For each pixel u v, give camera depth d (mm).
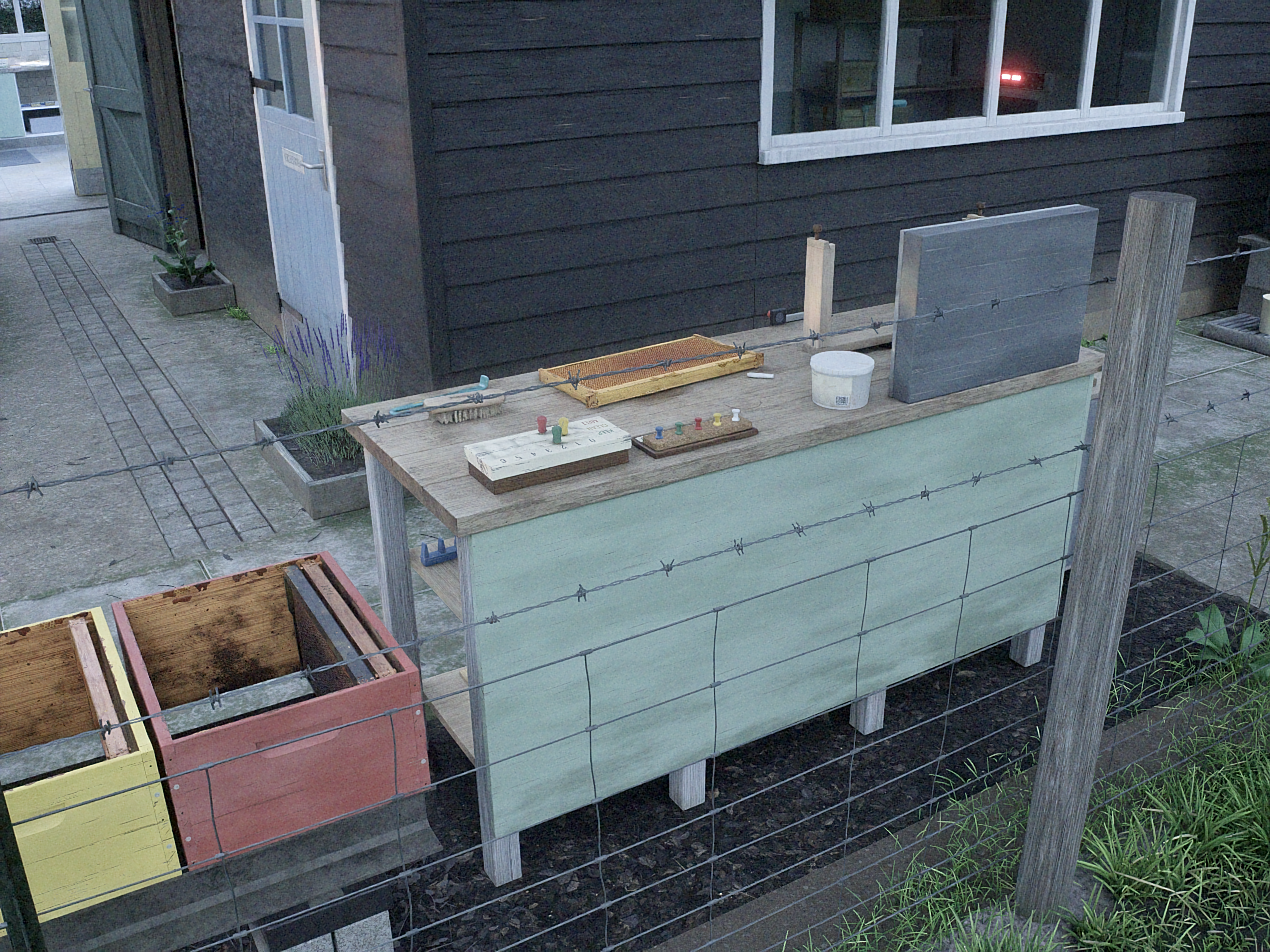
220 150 6128
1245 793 2587
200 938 1894
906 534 2642
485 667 2160
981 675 3082
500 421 2423
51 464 4468
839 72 6939
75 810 1703
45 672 2100
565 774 2354
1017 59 7487
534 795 2330
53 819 1696
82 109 9630
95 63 7878
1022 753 2774
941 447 2603
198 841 1829
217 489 4237
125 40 7392
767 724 2618
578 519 2154
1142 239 1751
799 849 2486
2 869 1219
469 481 2145
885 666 2765
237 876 1976
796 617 2547
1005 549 2853
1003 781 2682
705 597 2386
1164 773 2646
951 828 2539
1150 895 2274
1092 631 2008
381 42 3734
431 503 2103
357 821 2066
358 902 2000
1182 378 5236
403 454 2267
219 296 6450
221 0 5463
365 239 4310
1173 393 5060
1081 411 2824
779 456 2359
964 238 2406
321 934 1983
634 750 2431
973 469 2686
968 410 2608
